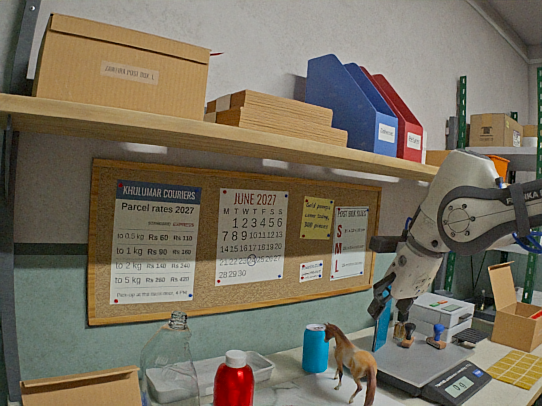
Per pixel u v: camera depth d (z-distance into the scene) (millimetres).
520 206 434
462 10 1659
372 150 816
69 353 729
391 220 1358
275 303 1041
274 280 1040
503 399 772
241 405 598
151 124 512
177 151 858
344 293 1233
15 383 618
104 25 493
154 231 827
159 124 519
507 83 2047
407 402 790
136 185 795
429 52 1467
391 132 847
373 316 716
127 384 441
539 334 1078
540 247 432
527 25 2022
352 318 1270
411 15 1381
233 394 593
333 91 917
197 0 852
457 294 1763
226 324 968
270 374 883
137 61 534
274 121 674
